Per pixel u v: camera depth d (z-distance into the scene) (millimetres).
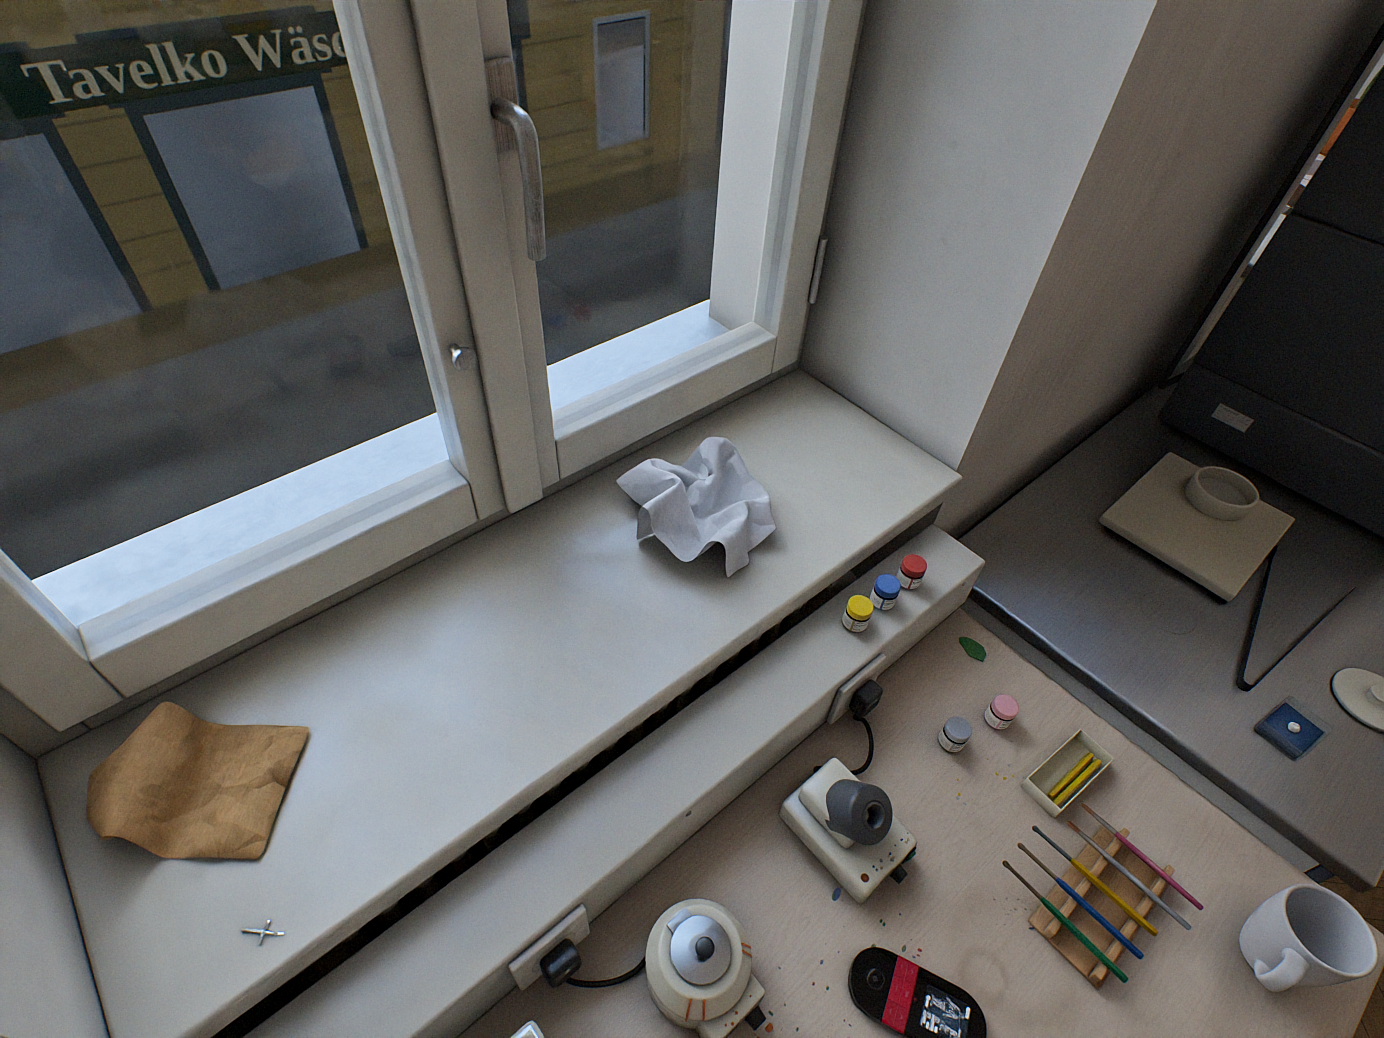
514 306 748
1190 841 886
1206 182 1064
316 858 680
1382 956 812
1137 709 1031
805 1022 744
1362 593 1193
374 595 885
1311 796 953
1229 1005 771
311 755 747
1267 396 1291
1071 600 1156
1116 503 1268
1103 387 1378
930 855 862
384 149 611
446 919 700
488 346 756
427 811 714
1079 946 798
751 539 955
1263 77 964
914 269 987
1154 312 1301
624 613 883
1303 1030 759
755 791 905
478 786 733
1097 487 1338
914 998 749
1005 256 882
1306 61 1040
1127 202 907
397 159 605
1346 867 897
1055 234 825
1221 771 973
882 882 813
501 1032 728
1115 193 865
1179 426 1428
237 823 686
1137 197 919
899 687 1013
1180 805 916
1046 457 1406
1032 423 1206
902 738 962
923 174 916
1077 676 1085
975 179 868
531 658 835
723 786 821
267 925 639
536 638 854
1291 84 1057
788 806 849
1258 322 1252
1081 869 831
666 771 809
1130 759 956
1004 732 974
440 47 564
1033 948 800
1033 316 924
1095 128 748
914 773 930
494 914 705
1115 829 892
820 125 906
